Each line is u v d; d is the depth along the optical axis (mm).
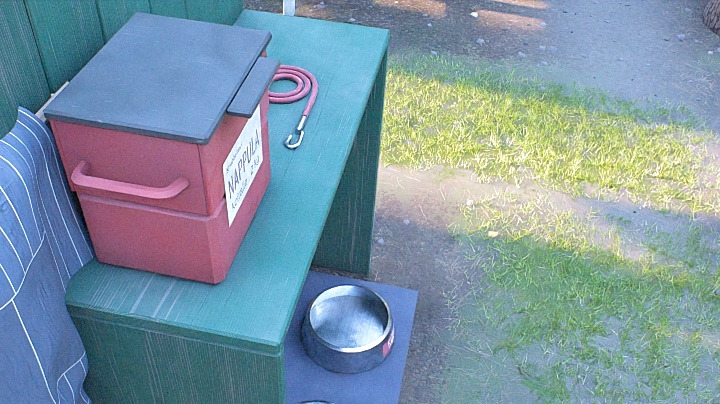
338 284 1578
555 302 1576
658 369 1455
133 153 649
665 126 2107
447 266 1643
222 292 756
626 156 1988
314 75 1085
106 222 723
